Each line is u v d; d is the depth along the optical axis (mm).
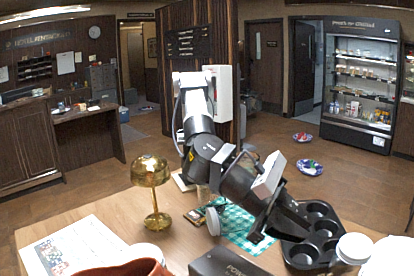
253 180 393
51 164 2504
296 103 5024
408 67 2865
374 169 2705
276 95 5203
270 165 364
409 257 400
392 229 1634
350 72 3399
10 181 2142
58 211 2116
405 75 2696
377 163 2852
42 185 2492
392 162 2829
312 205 664
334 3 3526
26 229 572
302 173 2785
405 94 2774
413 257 395
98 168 3070
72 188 2562
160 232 622
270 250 543
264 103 5499
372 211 1934
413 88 2845
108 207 725
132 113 5910
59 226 612
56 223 623
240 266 413
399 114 2776
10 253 1432
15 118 2087
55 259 475
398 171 2570
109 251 530
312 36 4956
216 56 2879
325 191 2375
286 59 4694
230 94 2834
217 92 2754
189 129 443
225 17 2605
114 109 2957
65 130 2831
